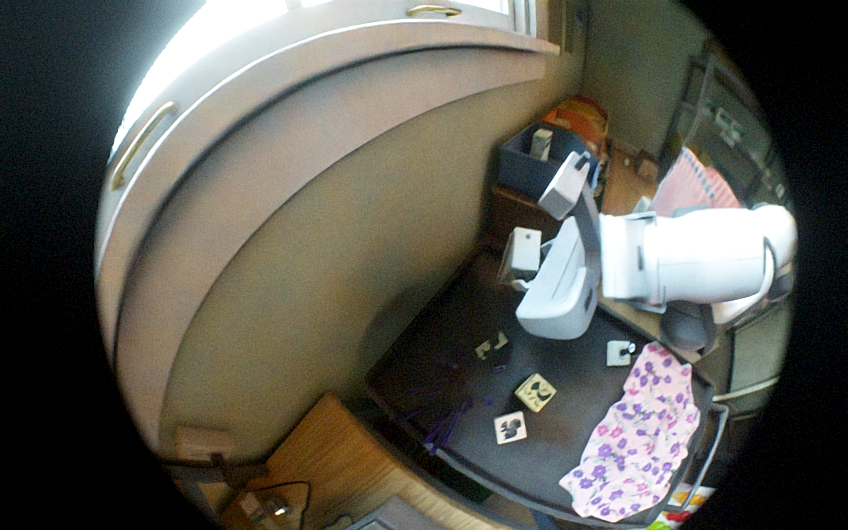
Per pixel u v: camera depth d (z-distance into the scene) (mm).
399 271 403
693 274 82
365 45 92
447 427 300
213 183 83
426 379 357
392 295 424
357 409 362
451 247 544
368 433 301
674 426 154
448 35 130
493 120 390
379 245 321
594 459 191
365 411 392
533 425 279
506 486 209
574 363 329
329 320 299
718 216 60
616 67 647
